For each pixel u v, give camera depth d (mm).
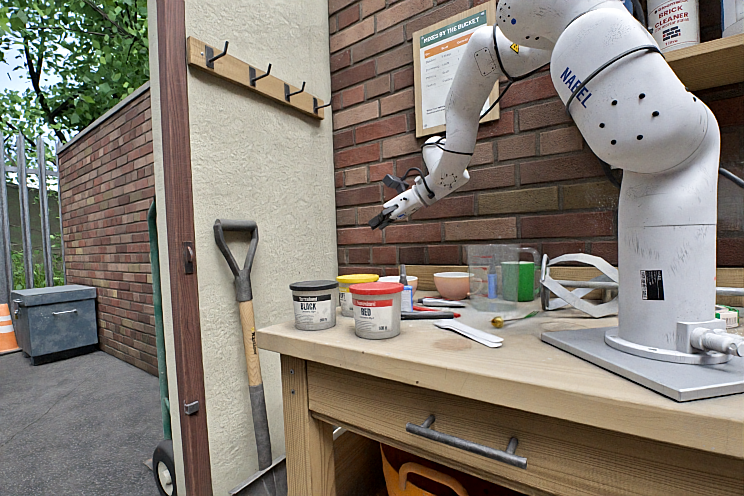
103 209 2738
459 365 414
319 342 536
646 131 320
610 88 343
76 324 2777
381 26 1128
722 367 337
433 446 463
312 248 1190
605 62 345
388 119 1134
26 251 3257
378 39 1136
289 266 1096
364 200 1207
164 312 954
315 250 1203
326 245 1253
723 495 293
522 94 892
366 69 1172
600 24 350
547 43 539
